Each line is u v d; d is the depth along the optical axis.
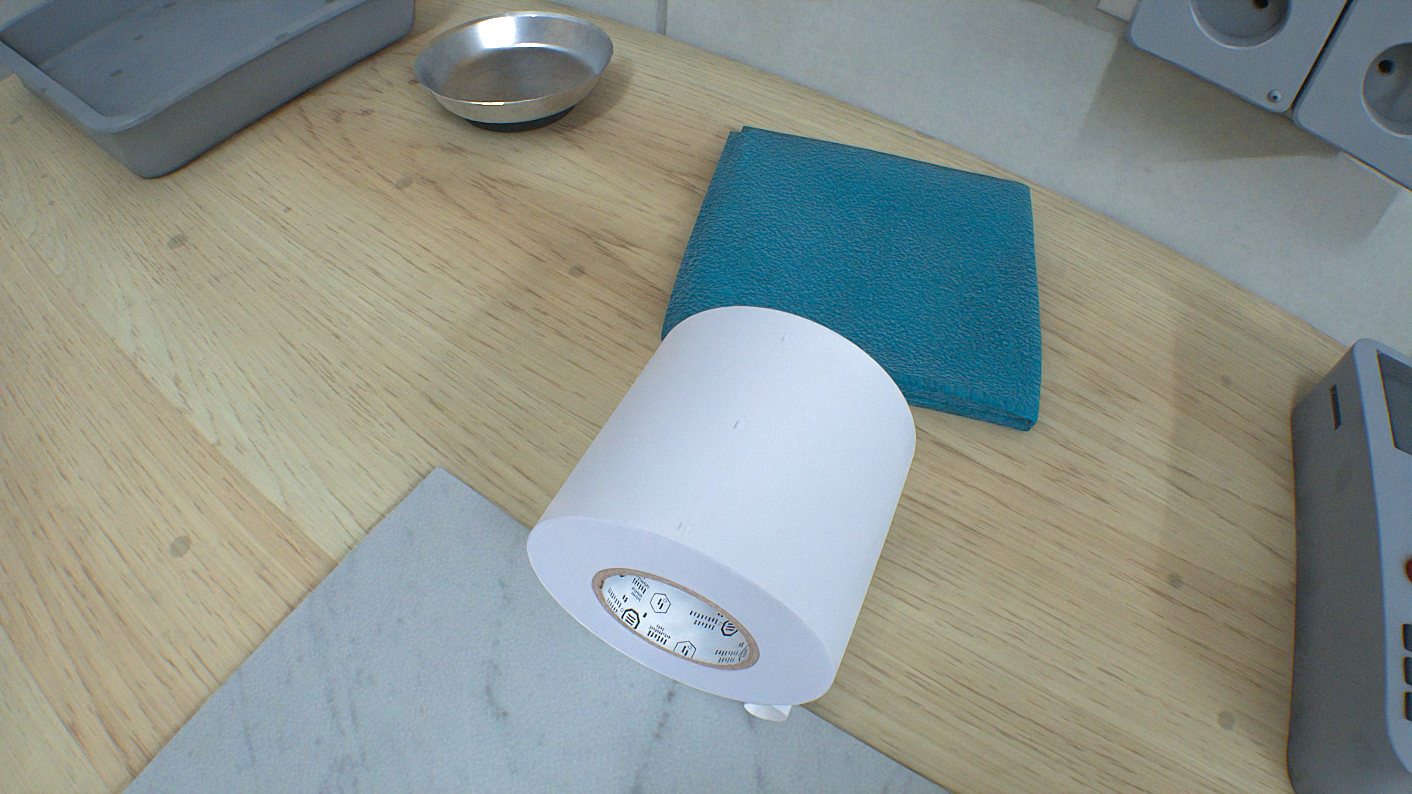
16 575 0.219
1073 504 0.270
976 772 0.209
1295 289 0.344
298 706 0.205
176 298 0.309
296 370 0.288
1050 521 0.265
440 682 0.215
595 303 0.319
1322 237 0.318
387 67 0.439
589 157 0.384
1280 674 0.227
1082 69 0.344
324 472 0.260
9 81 0.447
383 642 0.221
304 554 0.240
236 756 0.193
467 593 0.234
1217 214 0.348
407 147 0.385
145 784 0.182
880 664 0.230
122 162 0.361
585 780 0.201
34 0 0.472
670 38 0.472
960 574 0.251
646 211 0.359
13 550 0.225
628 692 0.218
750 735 0.212
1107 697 0.224
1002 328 0.309
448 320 0.309
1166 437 0.293
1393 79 0.227
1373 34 0.213
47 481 0.245
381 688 0.212
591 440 0.277
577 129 0.400
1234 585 0.250
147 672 0.207
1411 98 0.226
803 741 0.211
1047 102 0.367
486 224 0.347
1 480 0.243
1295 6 0.226
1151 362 0.319
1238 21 0.255
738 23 0.442
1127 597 0.247
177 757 0.189
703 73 0.445
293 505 0.251
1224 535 0.264
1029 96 0.371
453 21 0.481
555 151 0.386
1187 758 0.210
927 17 0.373
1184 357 0.323
